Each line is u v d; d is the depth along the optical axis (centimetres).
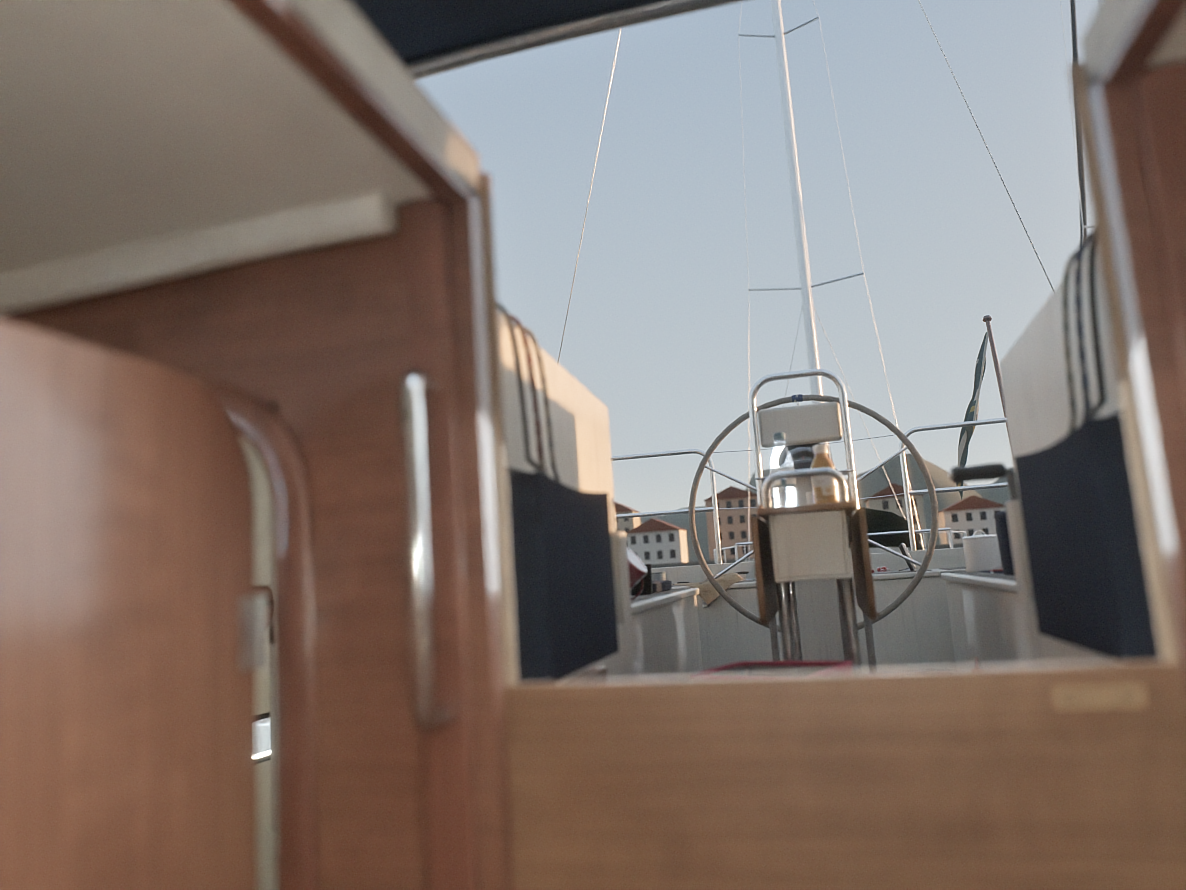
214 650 88.3
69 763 70.3
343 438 101.2
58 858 68.5
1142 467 84.3
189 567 86.0
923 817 84.0
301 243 102.2
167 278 108.3
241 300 107.1
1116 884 79.3
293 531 100.0
